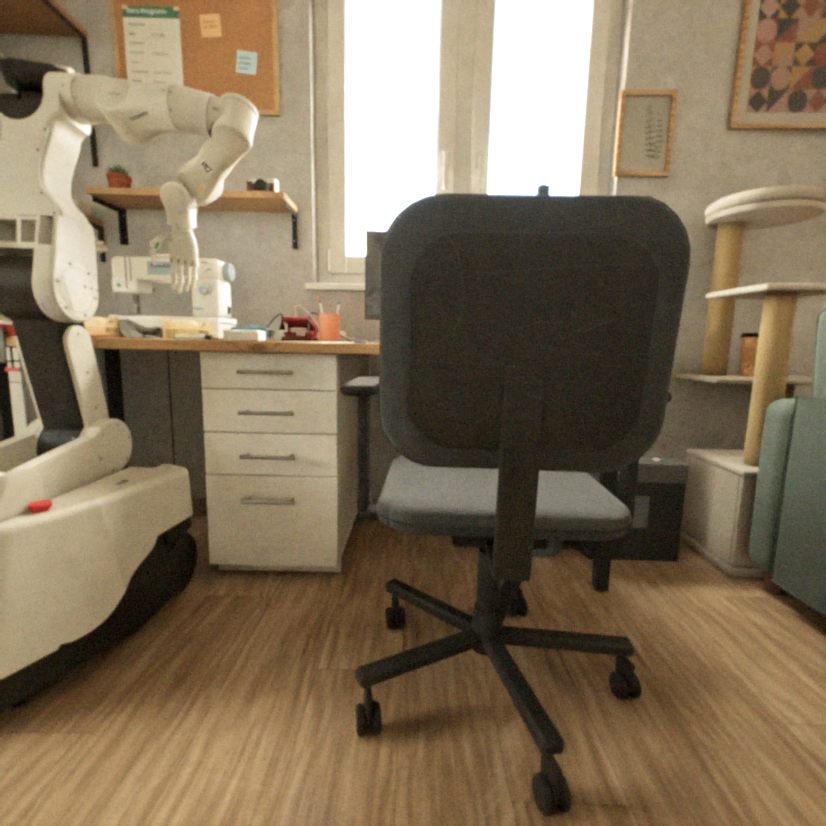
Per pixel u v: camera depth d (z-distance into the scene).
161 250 1.945
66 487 1.146
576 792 0.812
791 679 1.103
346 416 1.587
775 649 1.209
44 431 1.257
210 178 1.263
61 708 0.975
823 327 1.258
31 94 1.139
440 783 0.822
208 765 0.849
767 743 0.924
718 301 1.802
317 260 2.022
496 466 0.743
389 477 1.025
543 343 0.674
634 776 0.845
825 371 1.255
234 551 1.473
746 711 1.002
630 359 0.675
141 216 1.927
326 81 1.918
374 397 2.021
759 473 1.469
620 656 1.034
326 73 1.914
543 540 0.886
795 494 1.333
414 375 0.697
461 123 1.934
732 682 1.087
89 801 0.784
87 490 1.148
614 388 0.687
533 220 0.641
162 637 1.203
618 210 0.636
